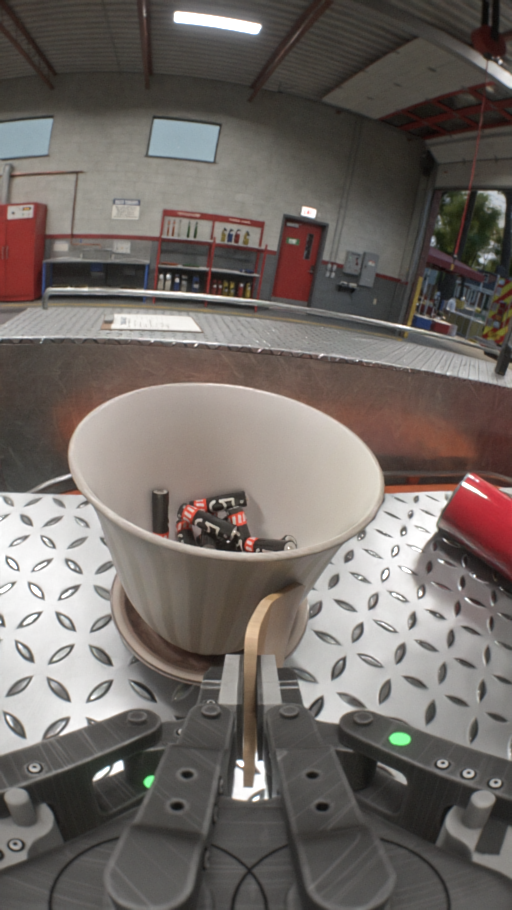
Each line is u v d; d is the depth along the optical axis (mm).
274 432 308
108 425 245
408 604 353
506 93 3066
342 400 1258
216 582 171
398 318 8346
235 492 324
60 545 348
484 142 4538
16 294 6050
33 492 980
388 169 6725
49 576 312
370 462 238
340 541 167
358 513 208
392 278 8211
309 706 251
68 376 1012
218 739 73
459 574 398
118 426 255
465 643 312
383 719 78
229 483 332
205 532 305
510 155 4293
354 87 4316
